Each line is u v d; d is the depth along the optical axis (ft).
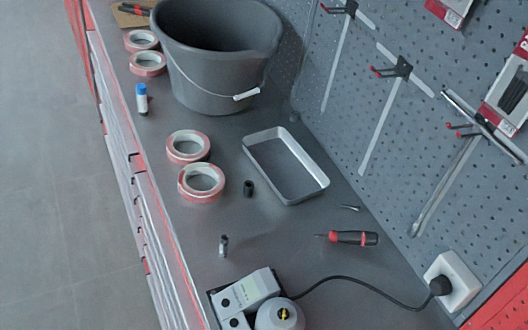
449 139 2.587
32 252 6.364
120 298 6.048
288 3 3.946
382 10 2.866
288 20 4.012
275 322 2.468
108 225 6.851
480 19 2.232
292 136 3.802
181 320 3.279
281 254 3.108
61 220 6.806
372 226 3.392
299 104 4.167
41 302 5.870
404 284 3.063
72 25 9.720
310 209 3.432
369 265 3.137
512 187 2.273
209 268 2.957
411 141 2.884
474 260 2.613
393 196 3.179
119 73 4.349
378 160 3.247
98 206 7.079
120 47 4.671
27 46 9.898
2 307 5.758
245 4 4.134
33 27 10.468
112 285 6.166
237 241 3.137
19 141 7.849
